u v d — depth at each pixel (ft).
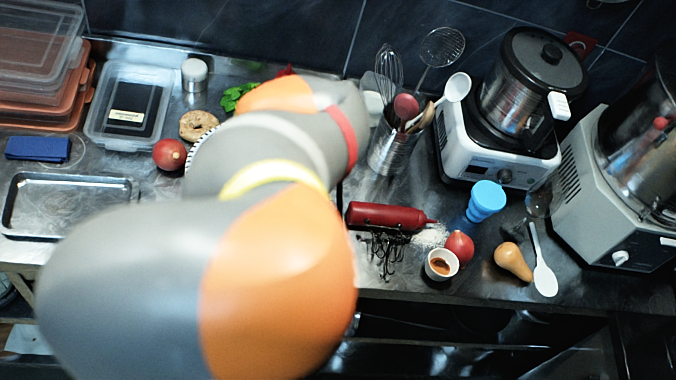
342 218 3.928
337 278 1.131
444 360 6.321
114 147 3.491
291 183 1.285
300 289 1.049
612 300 4.576
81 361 1.069
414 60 4.174
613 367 4.651
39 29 3.395
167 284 0.975
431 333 5.094
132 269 0.975
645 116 3.550
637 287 4.749
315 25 3.764
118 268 0.975
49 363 4.813
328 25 3.776
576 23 3.893
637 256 4.448
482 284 4.148
